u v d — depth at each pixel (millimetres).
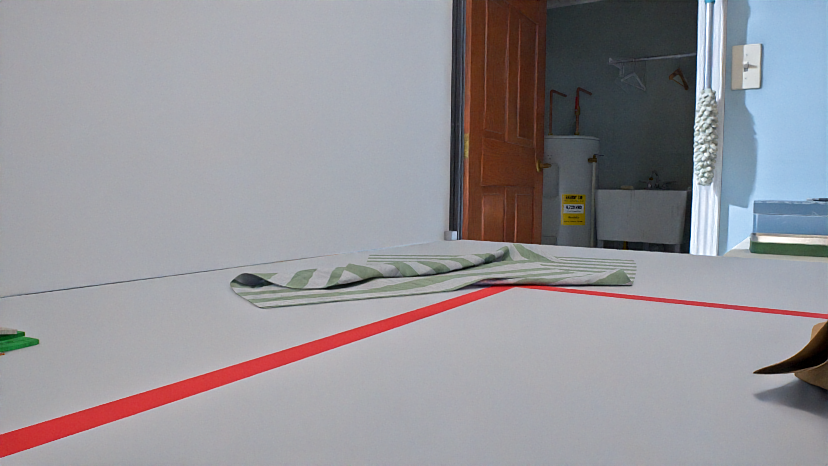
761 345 369
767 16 1442
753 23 1461
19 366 305
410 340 377
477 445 221
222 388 280
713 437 228
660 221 3621
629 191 3706
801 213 1150
